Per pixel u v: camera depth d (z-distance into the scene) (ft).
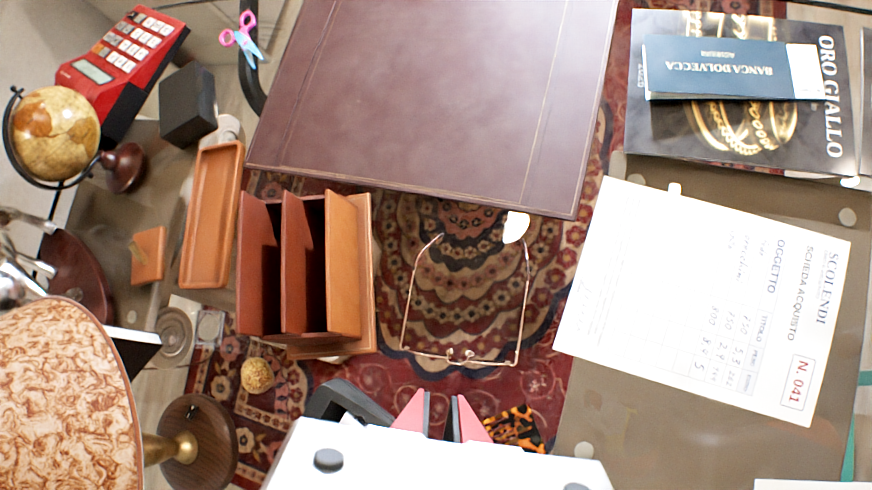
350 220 2.251
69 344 1.457
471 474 0.339
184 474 2.262
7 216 2.538
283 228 2.029
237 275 1.953
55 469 1.238
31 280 2.223
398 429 0.462
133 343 2.387
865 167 1.708
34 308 1.578
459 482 0.328
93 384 1.415
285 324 1.943
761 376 1.719
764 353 1.732
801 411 1.642
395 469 0.330
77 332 1.510
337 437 0.354
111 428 1.388
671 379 1.821
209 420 2.285
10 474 1.150
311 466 0.315
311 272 2.176
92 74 2.867
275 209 2.240
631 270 1.947
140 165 2.861
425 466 0.339
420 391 0.552
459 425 0.501
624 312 1.924
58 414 1.299
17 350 1.343
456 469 0.342
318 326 2.167
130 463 1.391
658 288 1.903
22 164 2.271
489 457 0.363
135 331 2.440
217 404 2.345
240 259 1.969
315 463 0.316
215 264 2.543
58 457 1.254
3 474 1.137
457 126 2.280
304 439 0.343
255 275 2.046
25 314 1.522
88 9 5.278
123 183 2.856
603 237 2.000
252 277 2.026
